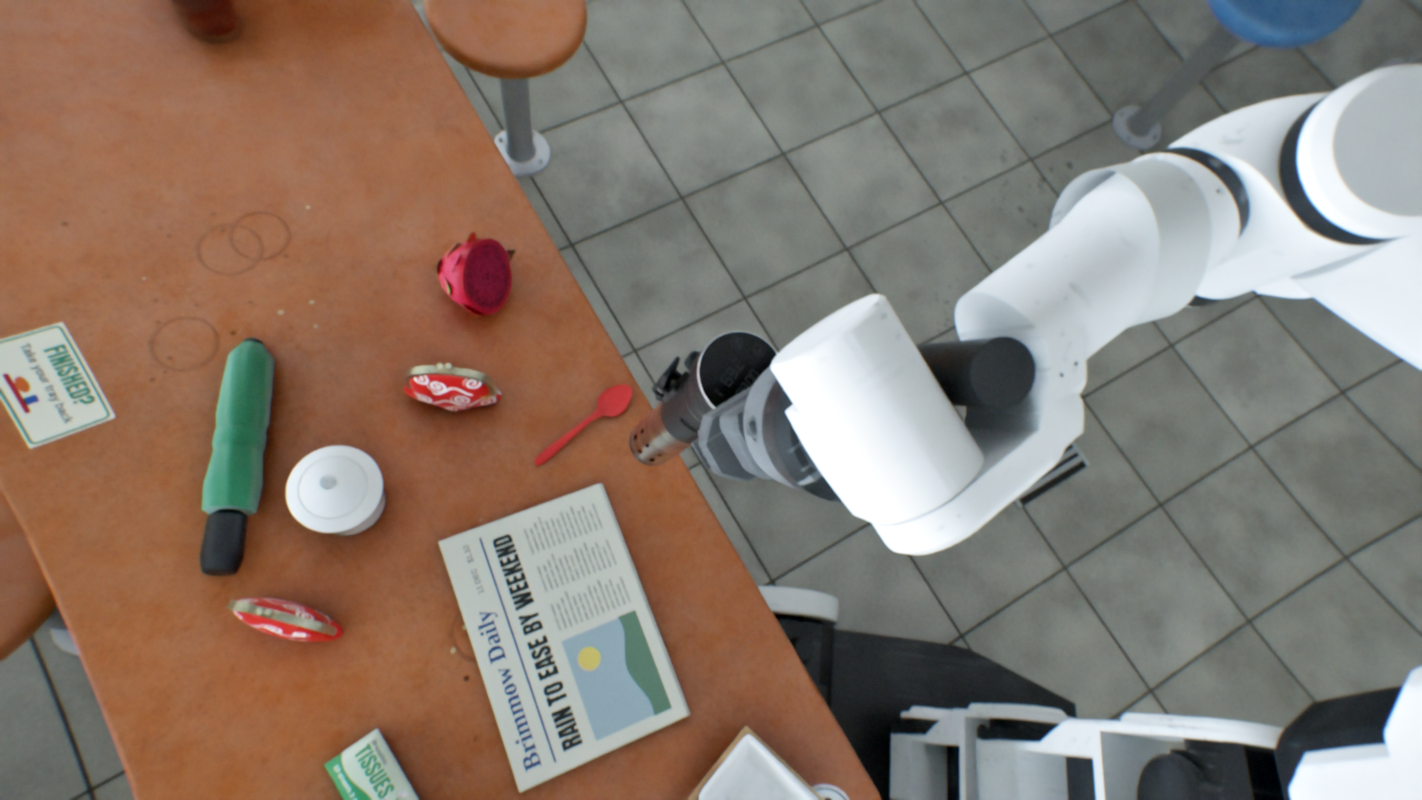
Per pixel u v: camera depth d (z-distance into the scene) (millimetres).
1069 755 1002
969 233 2161
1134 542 1956
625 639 977
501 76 1590
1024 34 2400
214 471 930
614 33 2189
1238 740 785
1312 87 2475
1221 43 2055
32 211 1043
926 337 2046
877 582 1832
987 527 1912
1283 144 434
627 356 1912
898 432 395
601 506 1022
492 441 1037
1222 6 1902
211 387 1007
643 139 2102
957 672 1624
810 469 471
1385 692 615
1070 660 1843
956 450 404
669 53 2196
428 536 990
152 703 897
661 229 2030
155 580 933
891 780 1442
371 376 1040
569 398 1069
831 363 390
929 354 448
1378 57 2528
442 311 1081
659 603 1005
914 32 2343
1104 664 1852
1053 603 1879
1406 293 470
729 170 2112
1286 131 442
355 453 944
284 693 916
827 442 415
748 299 2006
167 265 1046
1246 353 2168
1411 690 543
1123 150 2321
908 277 2093
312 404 1018
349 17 1197
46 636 1573
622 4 2222
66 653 1568
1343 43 2533
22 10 1121
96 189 1063
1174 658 1881
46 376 985
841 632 1614
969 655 1638
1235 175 442
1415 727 541
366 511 926
